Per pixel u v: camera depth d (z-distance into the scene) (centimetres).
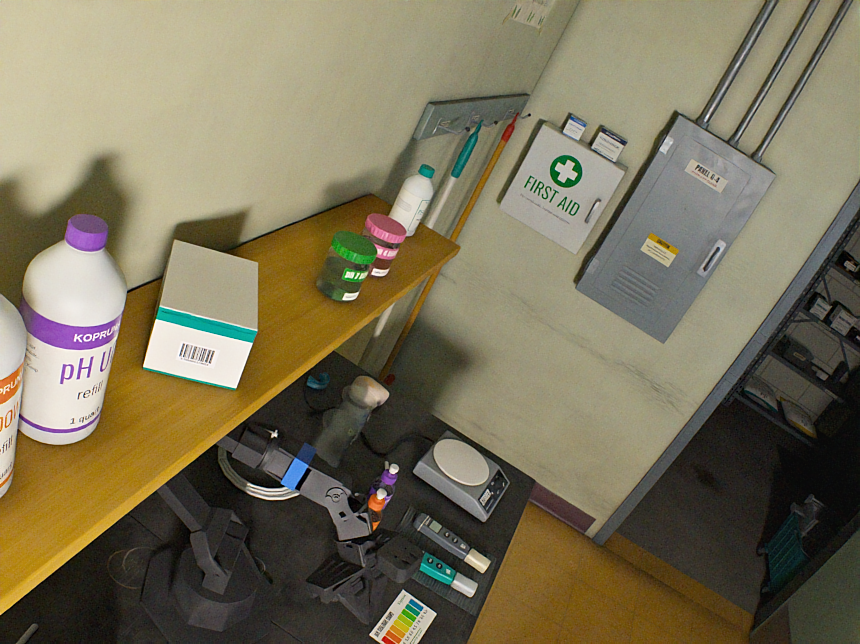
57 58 53.3
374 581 90.9
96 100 61.0
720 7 216.5
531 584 264.0
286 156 105.3
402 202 135.2
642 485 285.8
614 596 277.6
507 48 184.0
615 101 240.9
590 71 240.4
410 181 134.1
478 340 292.0
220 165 89.2
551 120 251.5
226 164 90.5
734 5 214.5
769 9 206.8
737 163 222.4
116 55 59.8
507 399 296.4
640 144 242.9
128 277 83.9
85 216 54.1
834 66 208.6
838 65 207.9
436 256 137.4
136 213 77.9
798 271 236.4
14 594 47.3
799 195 227.8
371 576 91.0
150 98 68.3
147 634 91.6
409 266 127.9
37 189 60.3
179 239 90.4
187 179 83.9
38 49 50.7
